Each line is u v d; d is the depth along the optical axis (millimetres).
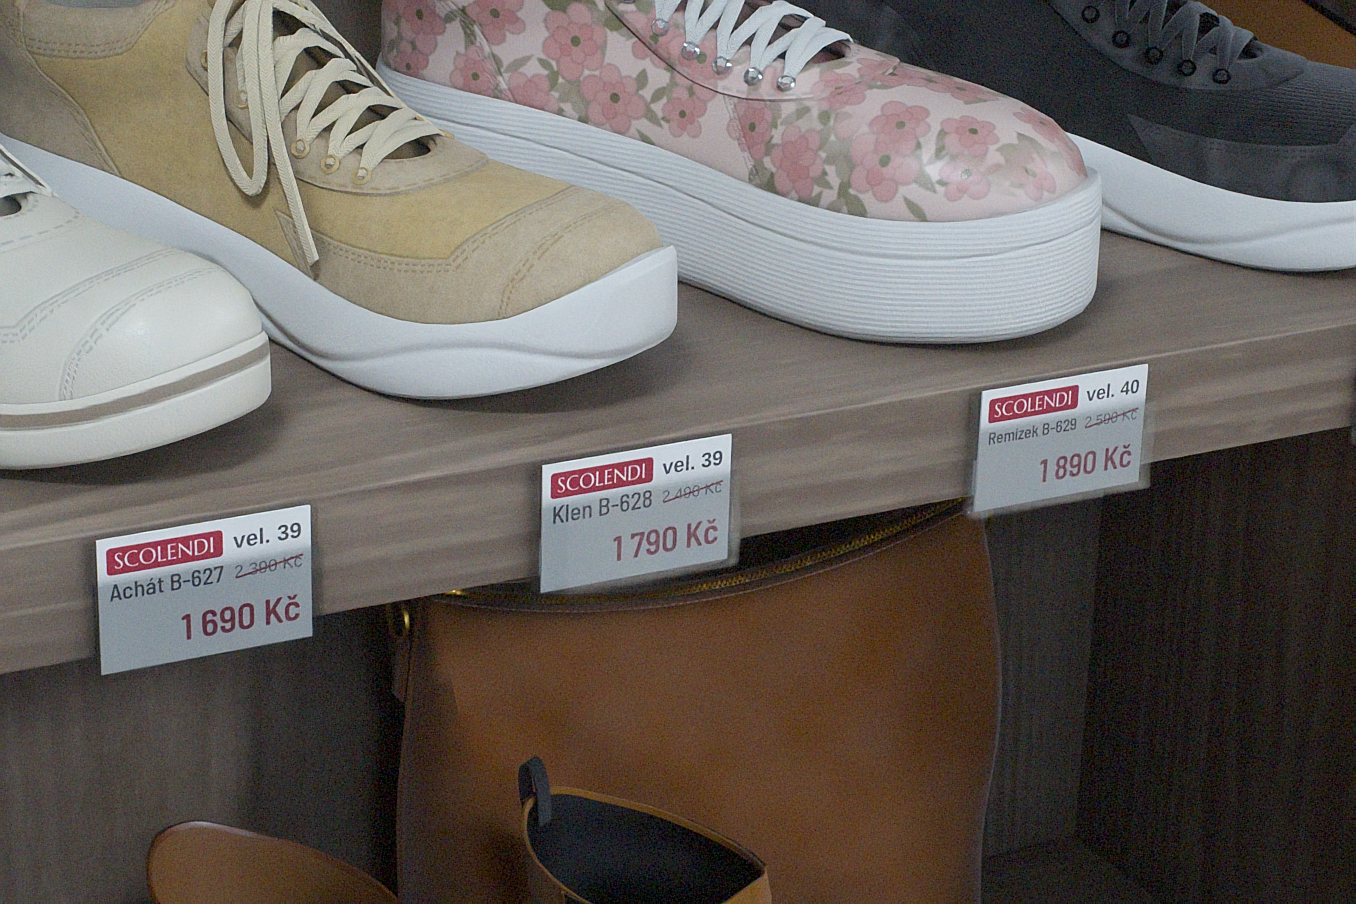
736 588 1495
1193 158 1200
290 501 972
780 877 1504
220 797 1501
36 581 942
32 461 970
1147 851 1699
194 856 1308
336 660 1504
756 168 1124
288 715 1503
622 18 1143
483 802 1437
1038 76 1221
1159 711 1670
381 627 1510
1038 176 1092
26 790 1453
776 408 1051
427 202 1049
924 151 1092
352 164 1063
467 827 1441
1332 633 1533
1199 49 1203
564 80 1161
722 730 1489
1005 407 1080
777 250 1118
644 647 1473
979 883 1590
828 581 1515
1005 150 1092
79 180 1113
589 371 1030
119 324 959
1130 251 1209
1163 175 1208
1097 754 1728
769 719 1504
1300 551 1545
